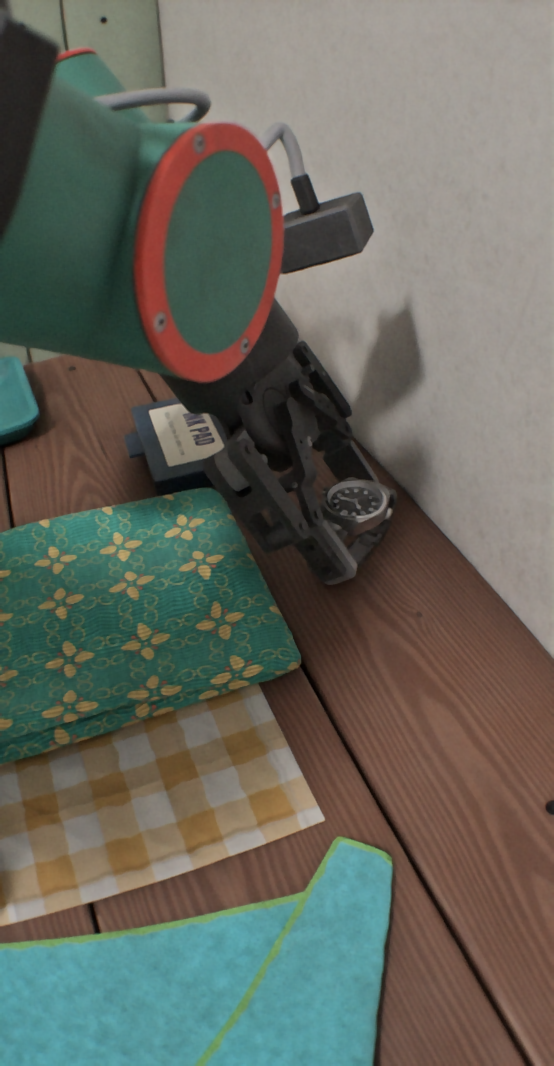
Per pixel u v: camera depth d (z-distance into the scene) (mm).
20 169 118
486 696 336
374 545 430
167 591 379
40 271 144
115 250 159
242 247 197
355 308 466
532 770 300
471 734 320
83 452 530
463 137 294
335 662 360
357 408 513
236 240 193
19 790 304
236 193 185
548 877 257
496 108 263
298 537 327
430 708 334
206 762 315
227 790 304
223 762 315
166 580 385
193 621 367
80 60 263
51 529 426
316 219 277
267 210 203
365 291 445
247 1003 224
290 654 346
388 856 268
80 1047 209
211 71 575
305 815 292
